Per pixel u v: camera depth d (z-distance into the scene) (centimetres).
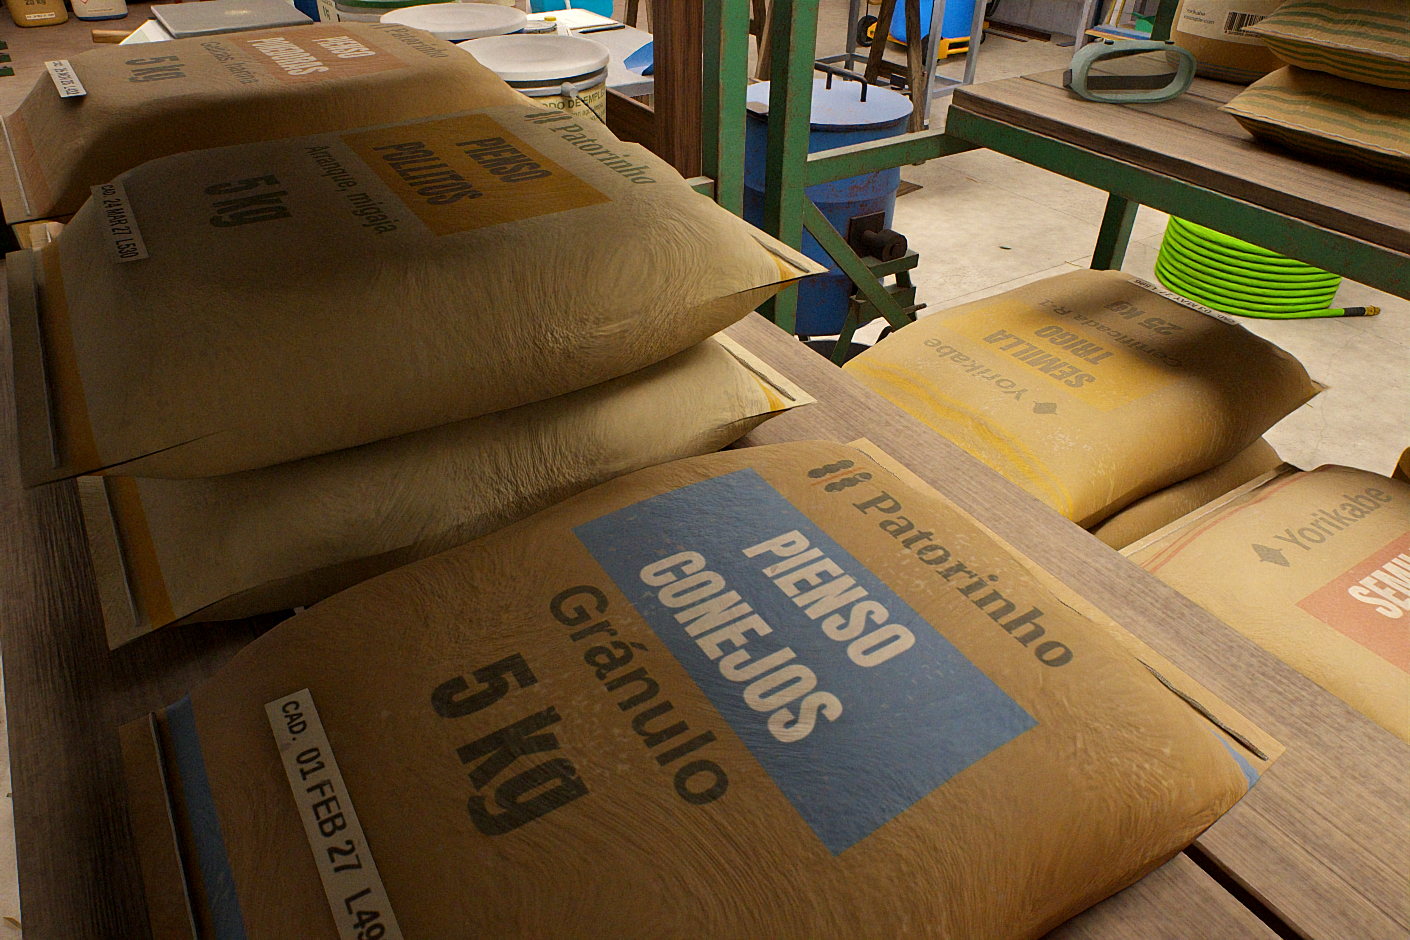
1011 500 55.9
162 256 41.2
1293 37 102.6
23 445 37.9
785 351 70.2
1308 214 98.1
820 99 174.9
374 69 68.3
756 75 387.4
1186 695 38.9
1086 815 30.9
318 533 44.3
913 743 31.4
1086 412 120.0
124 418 37.1
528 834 28.4
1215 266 297.1
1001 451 117.8
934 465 58.7
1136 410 120.7
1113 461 116.4
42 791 39.2
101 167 58.5
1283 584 94.4
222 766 33.3
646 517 40.7
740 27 109.7
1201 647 46.5
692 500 41.7
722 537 39.8
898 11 568.0
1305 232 98.6
